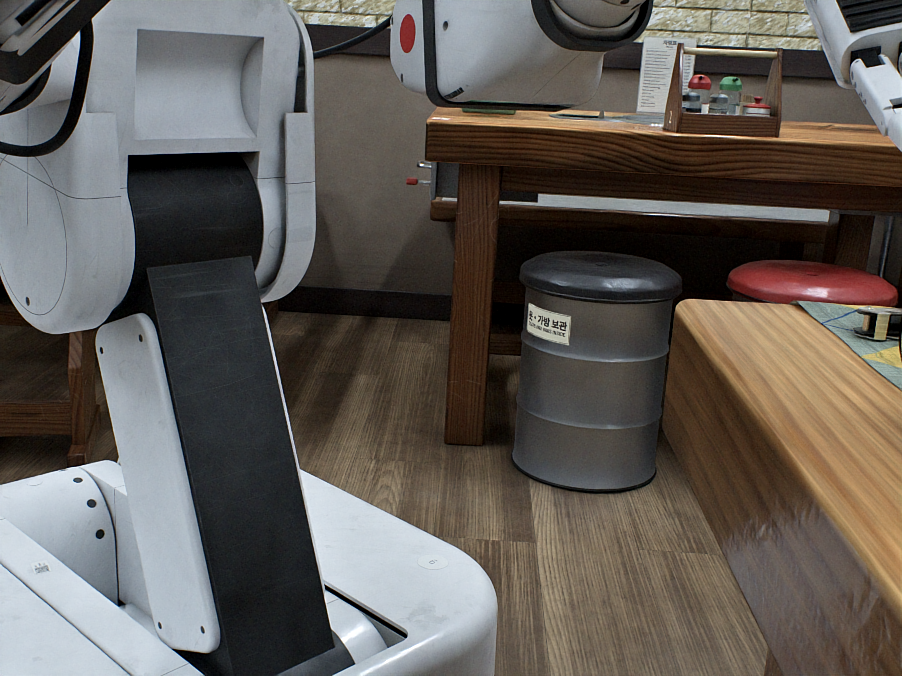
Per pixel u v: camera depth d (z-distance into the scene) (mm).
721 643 1600
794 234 2956
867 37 454
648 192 2206
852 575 321
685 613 1680
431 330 3286
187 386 809
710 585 1774
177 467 799
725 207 3155
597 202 3117
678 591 1748
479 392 2302
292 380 2725
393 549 1021
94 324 803
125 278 793
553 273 2059
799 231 2952
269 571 833
